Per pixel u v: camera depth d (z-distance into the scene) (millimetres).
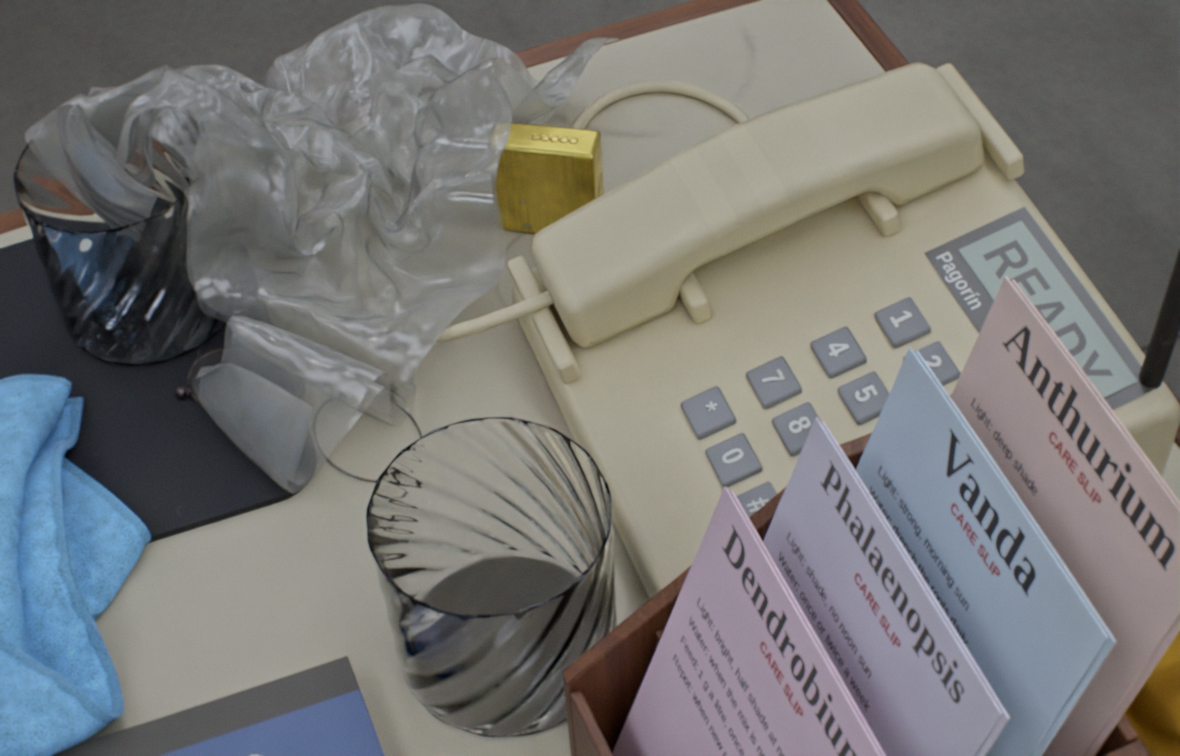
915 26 2270
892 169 697
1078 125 2142
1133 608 470
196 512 702
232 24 2331
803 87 853
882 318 688
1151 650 465
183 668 661
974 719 461
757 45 874
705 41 877
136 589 685
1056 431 491
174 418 734
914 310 687
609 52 874
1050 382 490
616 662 582
